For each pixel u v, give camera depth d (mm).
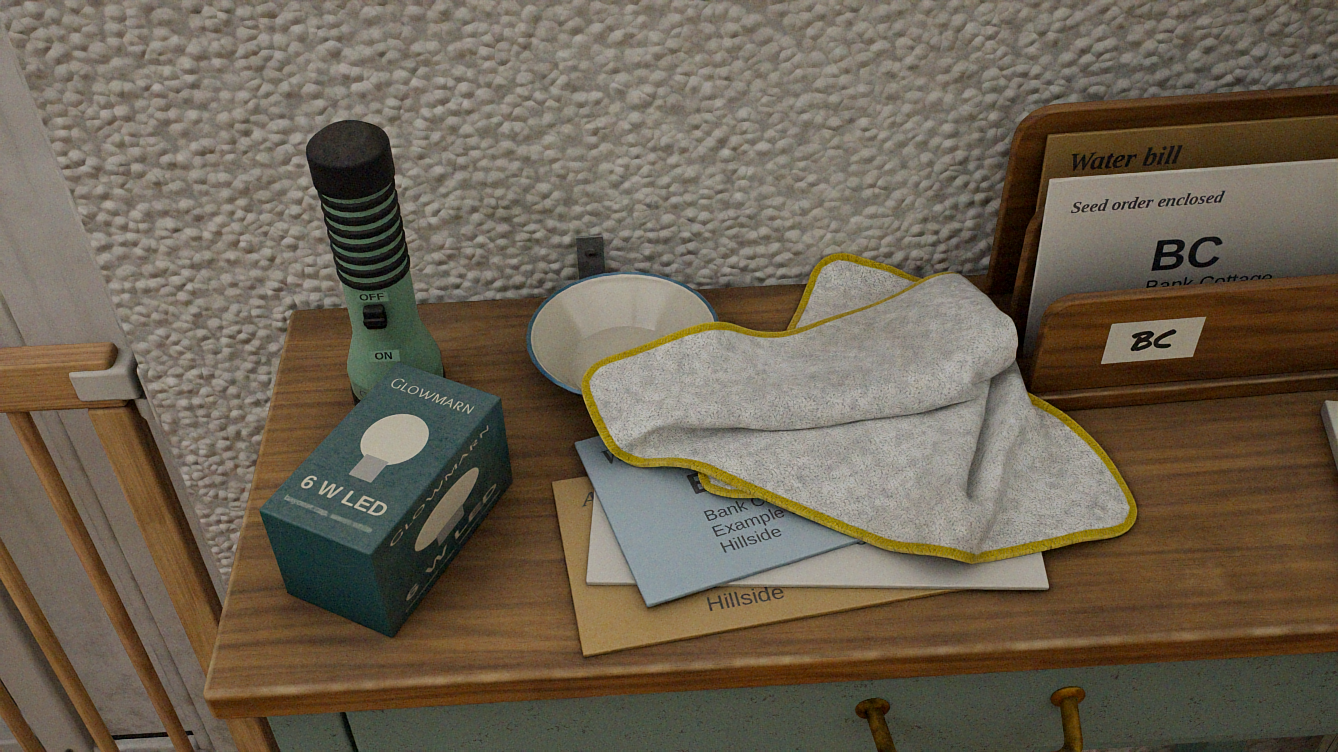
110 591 1042
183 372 835
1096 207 678
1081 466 679
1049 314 676
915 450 671
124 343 996
